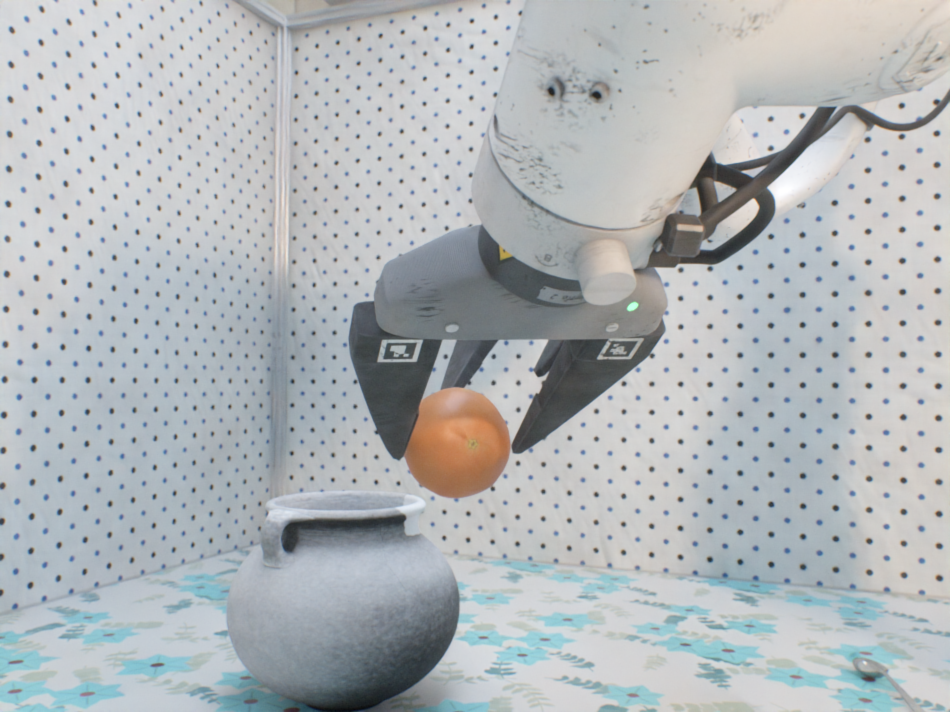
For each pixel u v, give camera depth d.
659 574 1.268
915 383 1.151
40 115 1.075
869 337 1.173
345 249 1.482
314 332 1.501
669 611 1.063
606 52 0.245
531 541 1.344
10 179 1.035
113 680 0.805
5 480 1.028
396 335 0.384
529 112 0.278
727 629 0.987
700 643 0.933
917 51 0.269
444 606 0.723
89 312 1.144
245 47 1.446
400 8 1.446
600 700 0.763
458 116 1.409
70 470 1.115
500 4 1.387
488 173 0.312
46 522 1.081
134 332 1.217
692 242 0.303
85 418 1.137
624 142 0.266
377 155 1.464
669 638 0.950
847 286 1.185
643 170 0.276
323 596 0.676
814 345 1.199
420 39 1.439
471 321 0.369
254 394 1.466
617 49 0.243
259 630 0.684
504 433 0.506
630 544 1.287
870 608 1.084
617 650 0.906
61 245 1.103
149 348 1.243
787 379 1.211
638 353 0.429
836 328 1.189
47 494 1.082
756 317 1.228
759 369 1.225
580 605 1.088
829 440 1.189
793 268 1.212
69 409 1.114
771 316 1.221
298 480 1.505
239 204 1.431
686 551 1.256
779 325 1.217
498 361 1.373
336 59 1.498
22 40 1.051
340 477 1.474
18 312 1.045
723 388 1.243
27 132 1.057
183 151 1.309
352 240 1.477
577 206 0.291
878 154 1.175
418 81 1.438
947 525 1.133
